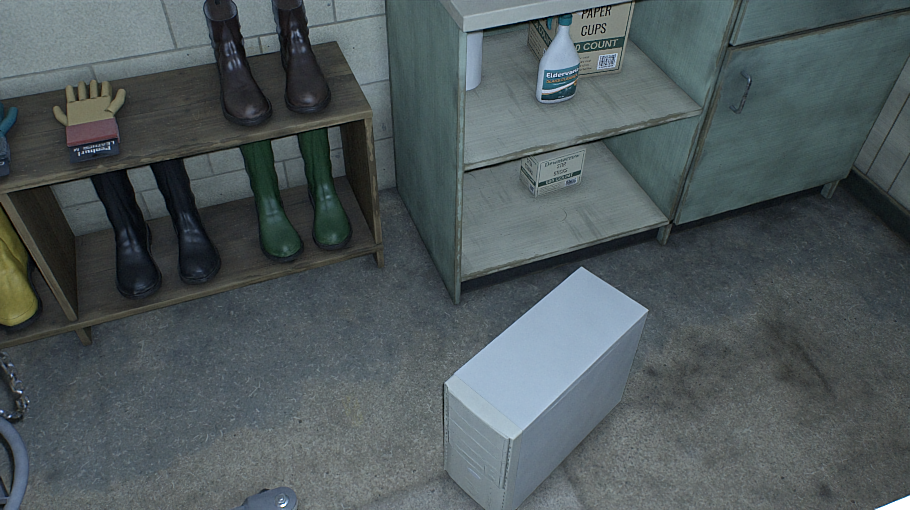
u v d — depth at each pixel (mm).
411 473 1737
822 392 1903
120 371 1929
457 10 1433
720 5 1744
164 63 1877
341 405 1863
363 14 1979
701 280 2165
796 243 2273
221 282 2011
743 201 2215
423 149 1979
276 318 2054
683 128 2001
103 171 1640
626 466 1754
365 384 1906
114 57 1823
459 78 1561
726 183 2123
